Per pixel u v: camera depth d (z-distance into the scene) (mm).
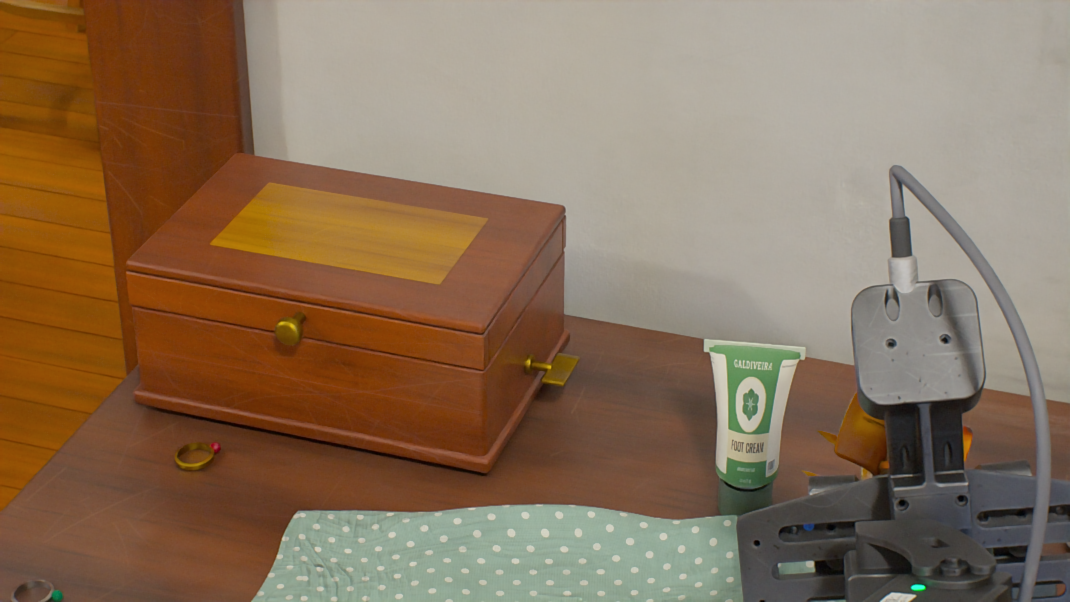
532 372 1233
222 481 1178
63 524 1145
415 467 1190
